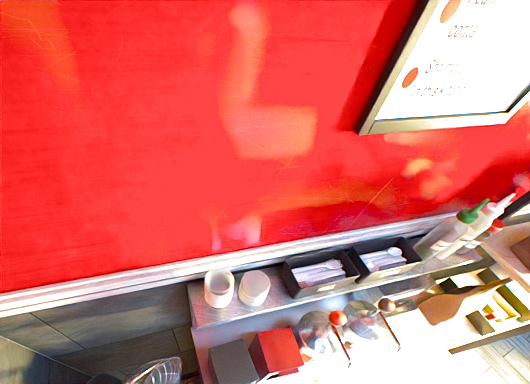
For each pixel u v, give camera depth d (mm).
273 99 301
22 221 346
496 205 565
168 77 254
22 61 216
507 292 1122
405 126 374
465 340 1031
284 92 298
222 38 240
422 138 424
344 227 599
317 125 348
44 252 404
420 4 256
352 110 343
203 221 446
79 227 381
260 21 237
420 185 539
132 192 356
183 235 463
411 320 939
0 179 292
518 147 522
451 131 429
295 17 242
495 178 602
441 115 383
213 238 495
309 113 329
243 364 610
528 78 371
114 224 395
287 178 415
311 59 276
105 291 520
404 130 380
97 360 902
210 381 766
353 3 245
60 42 213
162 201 384
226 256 544
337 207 523
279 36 251
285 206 474
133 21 214
